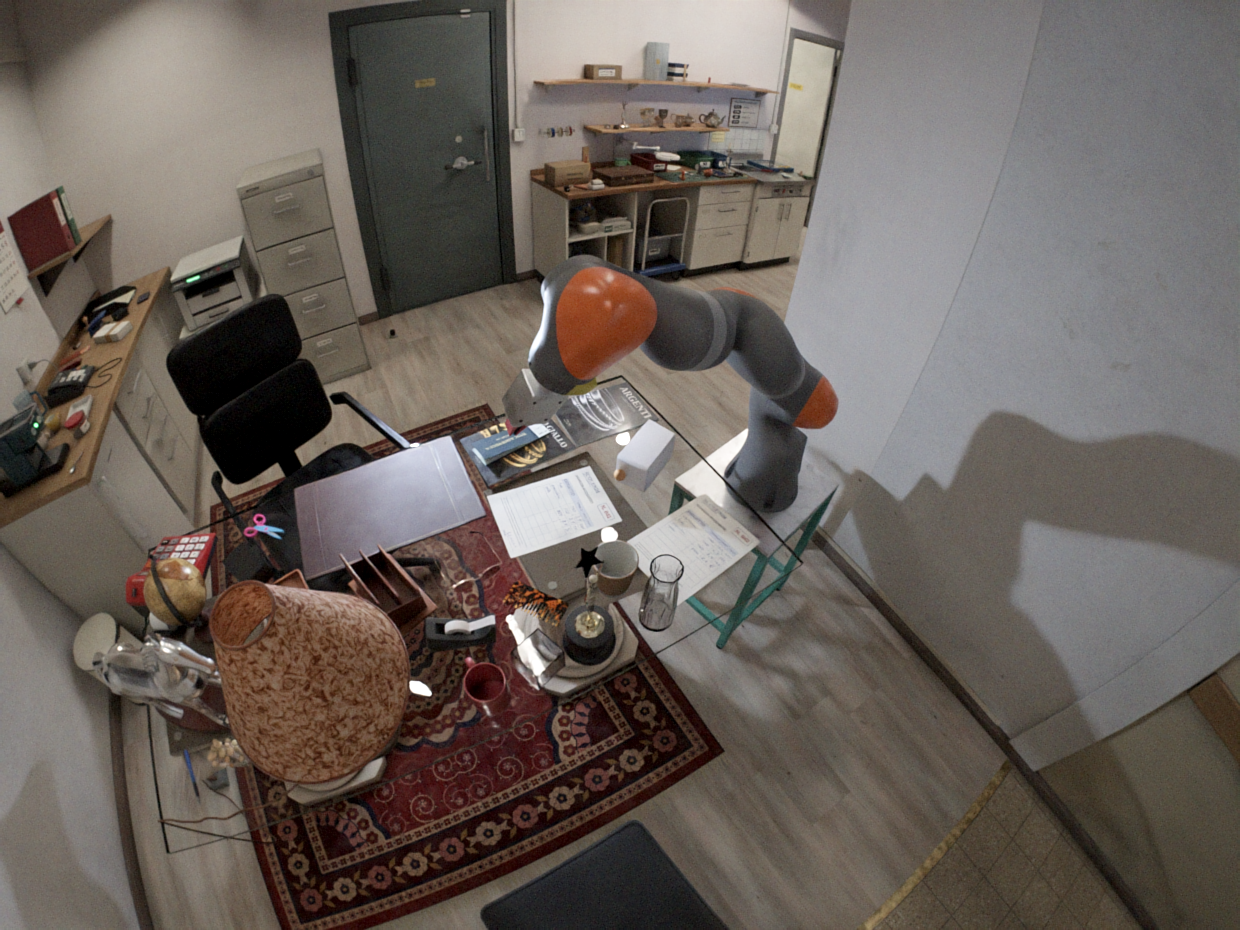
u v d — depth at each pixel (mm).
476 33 2451
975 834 1251
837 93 1293
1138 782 910
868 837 1309
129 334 1731
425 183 2987
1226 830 543
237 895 1019
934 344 1389
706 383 3015
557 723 1618
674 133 3648
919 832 1295
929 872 1184
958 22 849
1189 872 629
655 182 3279
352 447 1766
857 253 1515
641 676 1757
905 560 1766
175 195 2099
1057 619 1207
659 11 2846
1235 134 388
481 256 3574
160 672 640
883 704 1662
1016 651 1373
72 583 1249
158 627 911
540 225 3485
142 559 1413
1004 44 782
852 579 2049
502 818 1371
